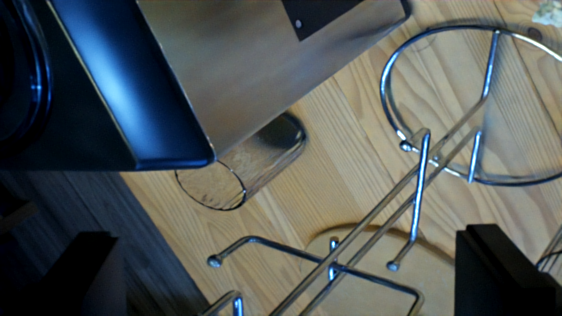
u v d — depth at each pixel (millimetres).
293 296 450
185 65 458
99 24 428
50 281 136
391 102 707
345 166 771
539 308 133
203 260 948
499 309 137
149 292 2452
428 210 754
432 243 774
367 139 742
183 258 964
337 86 725
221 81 478
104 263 150
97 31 428
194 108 460
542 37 612
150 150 453
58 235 2508
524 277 137
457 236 169
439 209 748
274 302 931
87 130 457
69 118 458
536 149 667
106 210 2323
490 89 656
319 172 790
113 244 160
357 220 802
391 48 678
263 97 505
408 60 676
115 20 430
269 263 898
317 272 467
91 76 432
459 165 711
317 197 809
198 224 916
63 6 419
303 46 539
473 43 641
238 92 489
